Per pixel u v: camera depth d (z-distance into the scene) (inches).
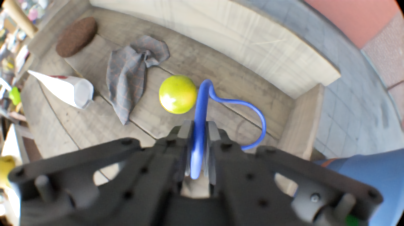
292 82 11.75
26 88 12.20
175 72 13.57
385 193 2.72
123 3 14.07
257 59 12.27
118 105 11.69
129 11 15.25
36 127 10.83
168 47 14.43
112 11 16.53
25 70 14.56
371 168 5.46
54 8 20.40
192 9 11.01
